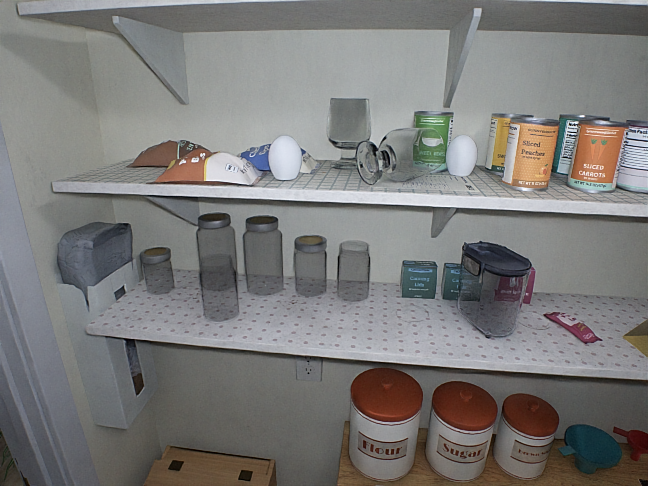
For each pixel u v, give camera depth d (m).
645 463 1.031
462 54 0.676
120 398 0.959
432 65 0.835
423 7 0.591
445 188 0.671
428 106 0.864
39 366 0.800
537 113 0.840
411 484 0.992
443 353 0.745
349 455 1.065
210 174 0.675
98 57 0.915
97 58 0.916
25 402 0.822
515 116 0.742
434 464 1.021
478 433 0.936
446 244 0.967
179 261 1.078
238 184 0.679
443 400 0.998
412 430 0.966
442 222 0.810
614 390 1.048
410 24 0.750
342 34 0.836
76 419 0.912
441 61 0.830
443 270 0.950
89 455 0.959
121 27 0.666
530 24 0.704
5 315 0.743
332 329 0.818
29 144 0.771
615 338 0.787
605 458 1.005
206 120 0.936
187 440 1.315
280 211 0.992
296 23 0.756
